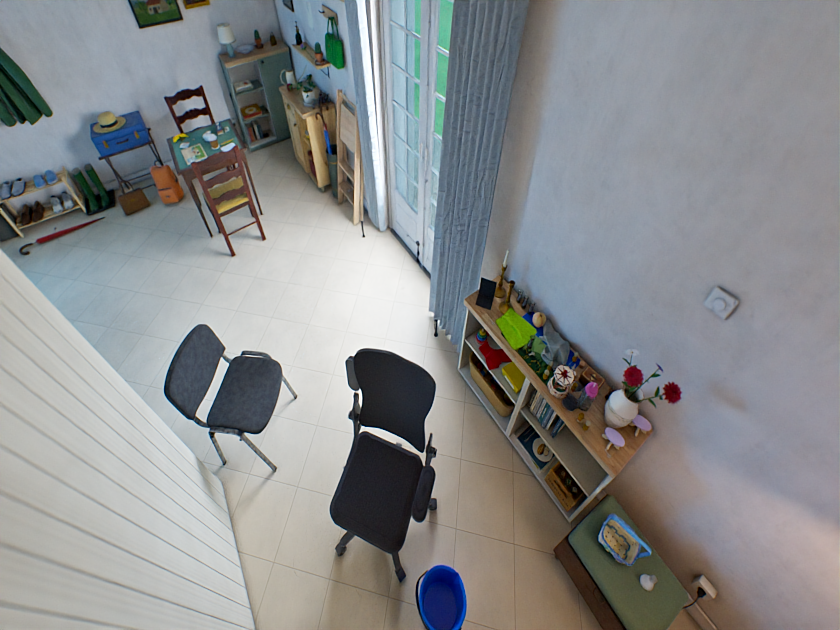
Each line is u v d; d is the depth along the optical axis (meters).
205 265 3.848
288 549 2.300
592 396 1.827
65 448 1.104
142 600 1.177
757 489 1.514
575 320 2.073
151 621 1.180
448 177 2.401
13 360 1.033
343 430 2.754
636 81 1.376
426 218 3.358
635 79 1.377
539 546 2.286
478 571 2.214
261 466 2.606
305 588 2.179
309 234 4.119
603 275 1.805
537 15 1.630
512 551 2.273
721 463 1.612
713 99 1.197
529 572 2.207
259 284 3.670
